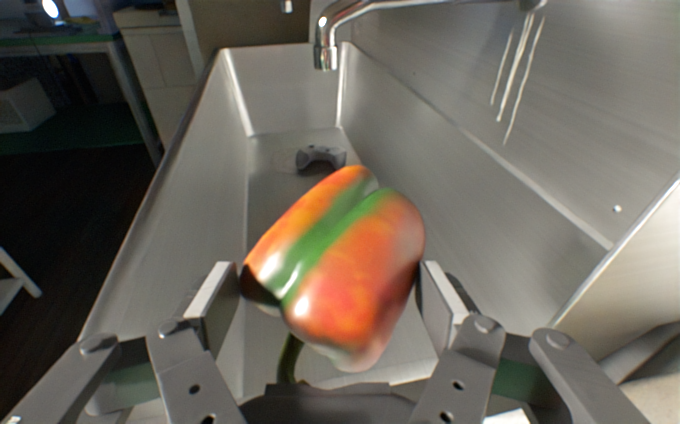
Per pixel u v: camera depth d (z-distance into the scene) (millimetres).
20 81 2193
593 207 309
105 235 1668
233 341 502
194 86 1689
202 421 64
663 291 197
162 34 1527
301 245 129
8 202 1921
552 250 345
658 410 186
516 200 391
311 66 1100
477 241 466
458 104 509
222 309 119
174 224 386
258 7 1266
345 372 489
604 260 166
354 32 1032
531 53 356
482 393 70
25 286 1301
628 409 72
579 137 313
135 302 274
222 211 610
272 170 972
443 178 546
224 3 1236
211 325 108
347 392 77
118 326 243
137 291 280
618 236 289
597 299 186
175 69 1624
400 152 711
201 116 617
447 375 74
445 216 545
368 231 128
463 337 92
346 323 114
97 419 89
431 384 72
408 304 584
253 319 565
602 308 195
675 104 235
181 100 1717
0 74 2652
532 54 355
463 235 498
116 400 90
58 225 1740
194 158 518
